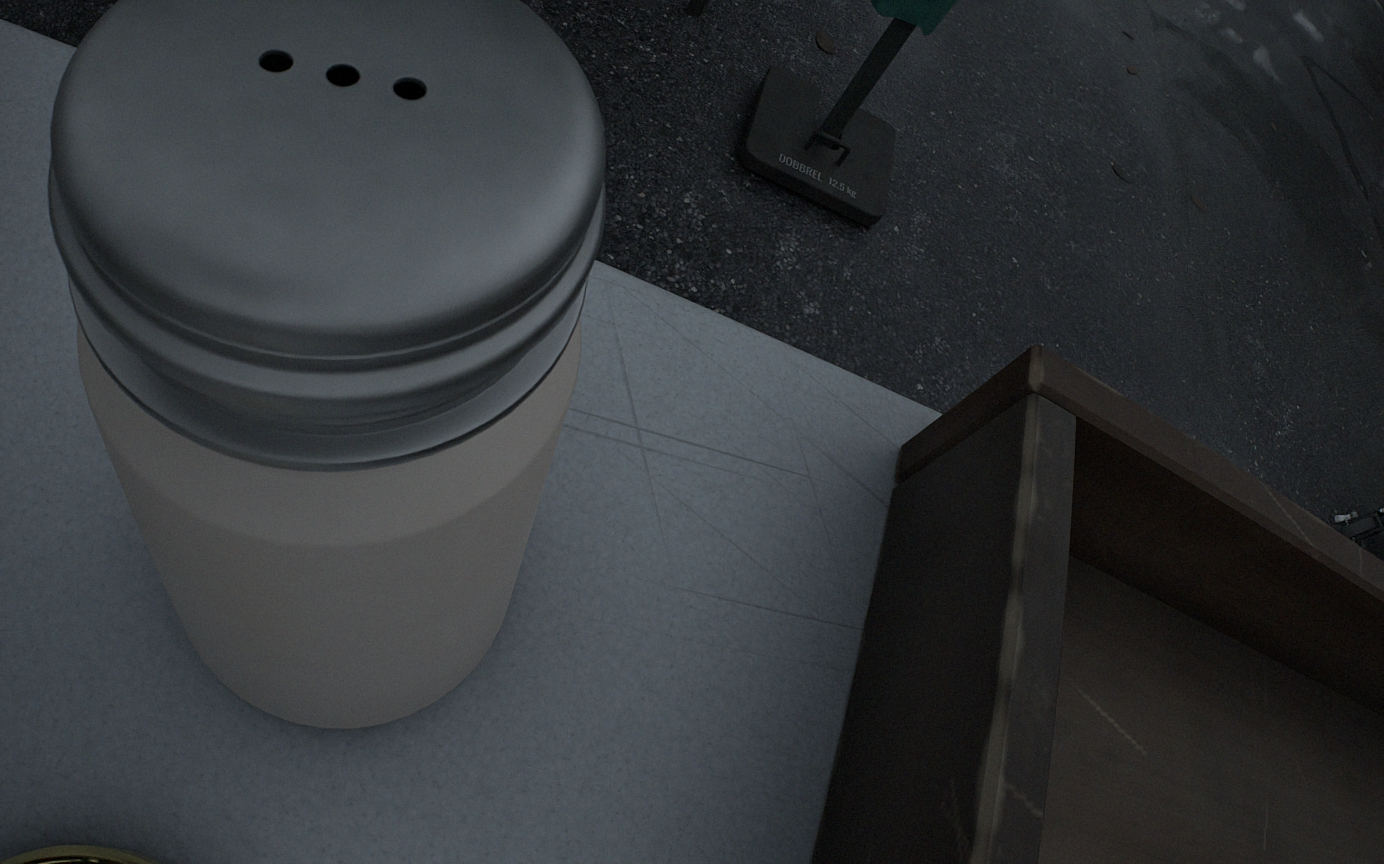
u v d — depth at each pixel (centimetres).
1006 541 13.6
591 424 17.0
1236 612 19.4
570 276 5.7
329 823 12.0
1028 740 11.7
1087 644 18.5
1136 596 19.8
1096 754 17.2
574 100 5.6
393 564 6.9
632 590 15.7
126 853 10.0
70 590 11.9
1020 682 12.1
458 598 8.8
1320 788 19.5
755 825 14.6
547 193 5.1
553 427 7.4
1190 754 18.3
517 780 13.5
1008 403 15.8
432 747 13.2
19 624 11.3
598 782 13.9
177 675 12.1
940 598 14.8
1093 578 19.5
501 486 7.0
